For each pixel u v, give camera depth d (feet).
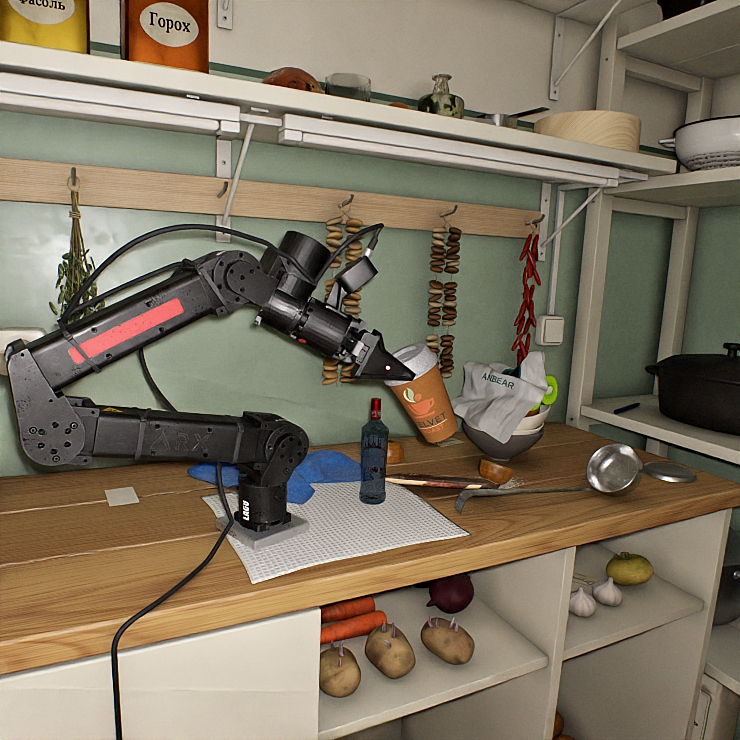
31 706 1.756
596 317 4.384
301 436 2.421
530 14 3.886
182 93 2.345
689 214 4.648
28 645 1.719
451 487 2.938
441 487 3.094
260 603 2.038
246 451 2.309
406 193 3.711
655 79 4.296
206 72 2.506
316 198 3.400
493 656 2.910
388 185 3.647
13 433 2.967
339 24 3.337
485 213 3.933
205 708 2.018
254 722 2.115
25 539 2.319
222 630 2.005
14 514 2.540
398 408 3.965
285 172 3.350
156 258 3.126
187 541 2.374
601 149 3.298
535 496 3.018
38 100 2.132
